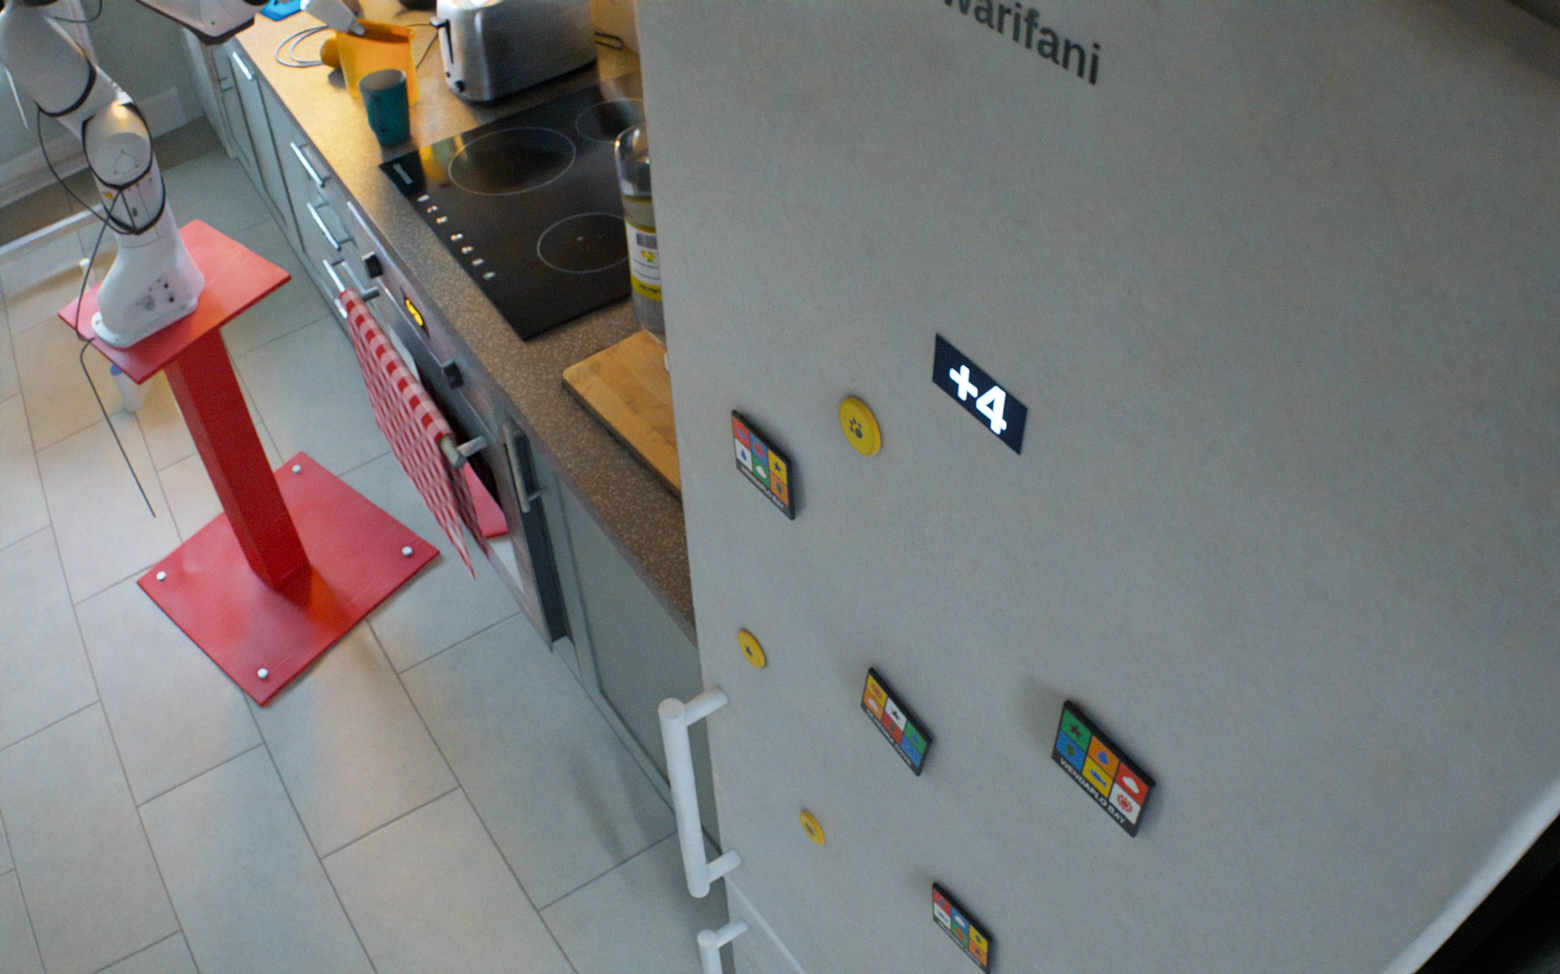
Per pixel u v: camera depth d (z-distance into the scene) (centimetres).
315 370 305.8
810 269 62.8
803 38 54.2
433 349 187.3
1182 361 42.7
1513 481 32.0
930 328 55.8
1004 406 53.3
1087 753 58.1
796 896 115.7
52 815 213.9
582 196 190.8
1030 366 50.6
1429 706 38.3
